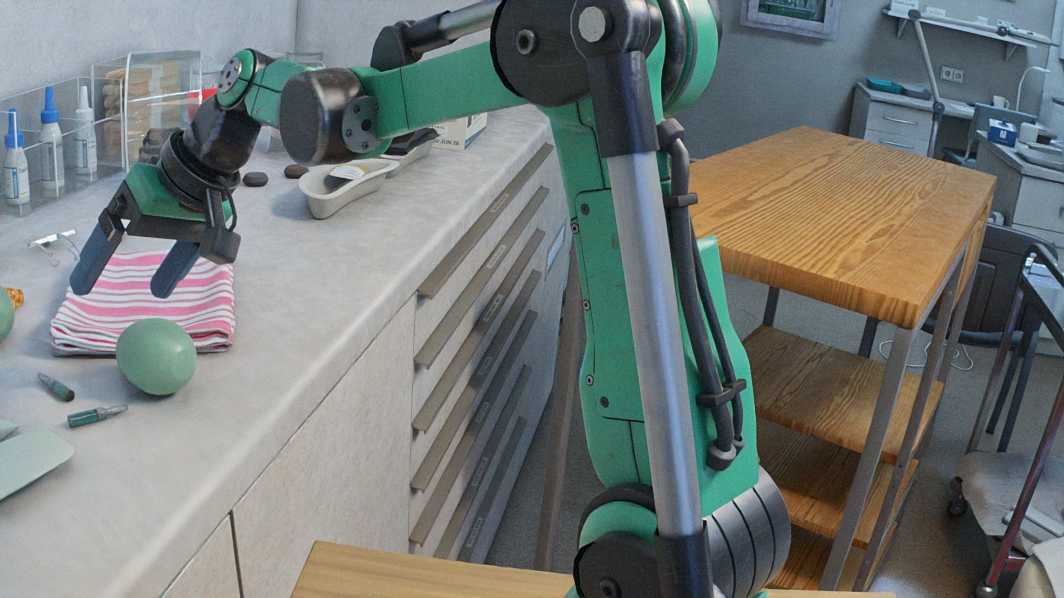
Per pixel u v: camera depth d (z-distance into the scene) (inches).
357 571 24.31
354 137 18.16
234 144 21.60
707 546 11.22
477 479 65.50
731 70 213.46
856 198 58.58
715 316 12.79
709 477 12.79
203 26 60.81
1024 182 123.52
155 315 30.34
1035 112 199.85
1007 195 129.48
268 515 29.32
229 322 29.51
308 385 28.54
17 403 24.44
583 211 13.26
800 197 57.04
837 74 208.30
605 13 10.22
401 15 74.18
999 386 122.28
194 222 22.93
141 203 21.25
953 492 89.49
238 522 26.95
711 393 12.43
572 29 10.73
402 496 46.83
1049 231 125.05
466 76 16.10
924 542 85.94
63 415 24.28
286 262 37.30
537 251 82.77
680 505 10.95
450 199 47.50
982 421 85.98
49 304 31.11
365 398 38.43
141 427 24.37
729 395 12.49
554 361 109.80
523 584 24.54
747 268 45.67
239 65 20.63
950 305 60.32
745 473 13.42
